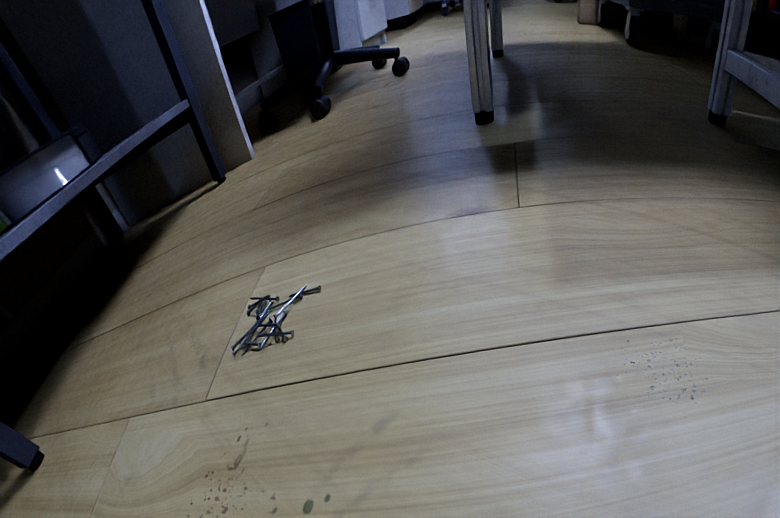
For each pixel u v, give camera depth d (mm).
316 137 622
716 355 298
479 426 251
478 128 568
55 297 294
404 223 393
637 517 220
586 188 444
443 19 1976
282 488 207
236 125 536
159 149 452
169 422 217
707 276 356
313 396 253
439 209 410
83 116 282
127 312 305
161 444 202
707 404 270
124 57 283
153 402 225
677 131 595
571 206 417
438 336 295
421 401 259
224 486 197
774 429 259
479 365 280
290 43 890
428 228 386
